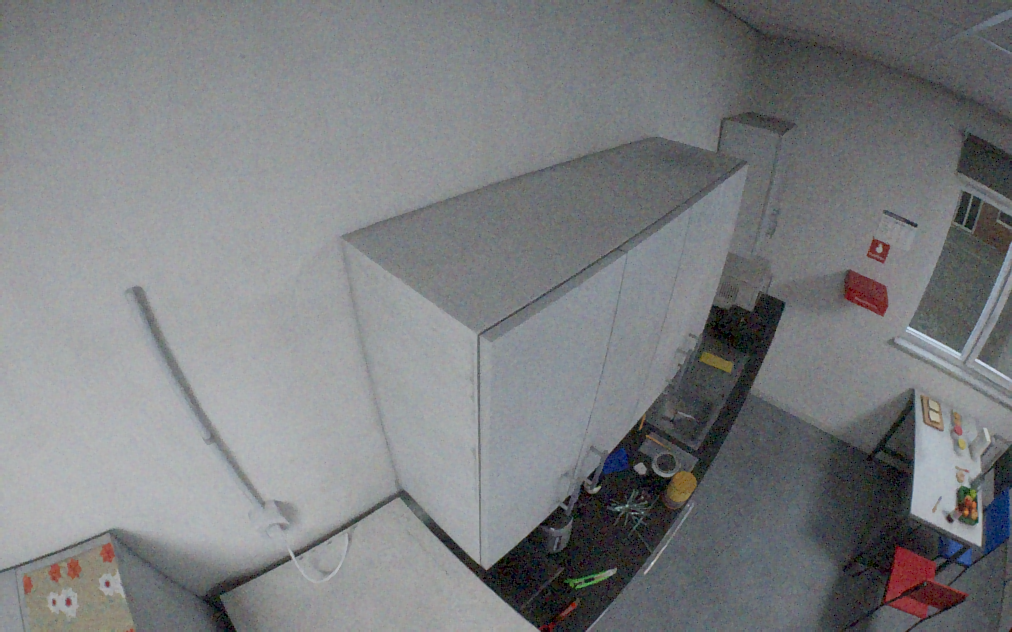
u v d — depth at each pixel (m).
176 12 0.346
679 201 0.743
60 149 0.301
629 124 1.134
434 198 0.737
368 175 0.628
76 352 0.371
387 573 0.734
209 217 0.474
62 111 0.288
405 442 0.752
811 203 2.138
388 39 0.560
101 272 0.382
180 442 0.522
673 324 0.946
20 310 0.298
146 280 0.432
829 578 1.319
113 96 0.331
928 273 1.565
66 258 0.341
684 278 0.865
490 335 0.418
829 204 2.036
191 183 0.442
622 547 1.197
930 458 1.170
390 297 0.549
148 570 0.462
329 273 0.639
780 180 1.975
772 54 2.004
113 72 0.320
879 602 0.976
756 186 1.780
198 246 0.475
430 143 0.687
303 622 0.596
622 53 0.990
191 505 0.559
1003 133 0.855
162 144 0.398
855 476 1.893
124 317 0.419
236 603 0.599
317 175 0.568
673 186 0.820
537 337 0.469
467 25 0.644
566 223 0.651
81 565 0.332
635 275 0.623
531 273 0.519
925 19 0.450
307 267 0.608
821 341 2.291
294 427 0.685
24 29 0.210
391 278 0.526
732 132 1.786
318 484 0.775
